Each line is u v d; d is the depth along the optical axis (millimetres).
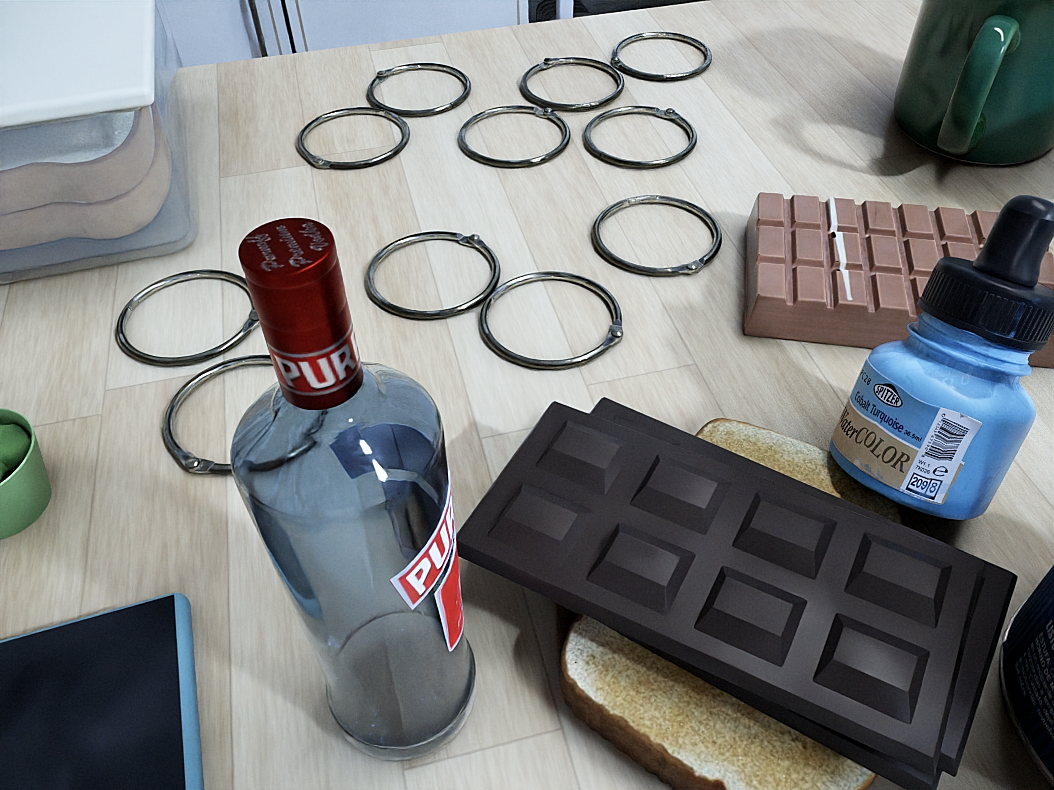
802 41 518
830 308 330
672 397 323
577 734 238
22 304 364
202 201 413
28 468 275
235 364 334
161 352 343
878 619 222
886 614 223
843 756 218
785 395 323
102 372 336
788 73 491
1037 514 285
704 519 242
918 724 203
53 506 293
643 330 348
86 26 364
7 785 221
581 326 350
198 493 296
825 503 247
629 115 462
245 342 346
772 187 415
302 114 467
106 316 358
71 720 232
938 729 202
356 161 429
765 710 225
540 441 267
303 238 135
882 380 261
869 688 207
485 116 461
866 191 411
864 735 204
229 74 499
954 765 206
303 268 130
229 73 500
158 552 280
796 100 470
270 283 130
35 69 339
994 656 252
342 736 238
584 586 232
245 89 487
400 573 171
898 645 214
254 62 509
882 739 202
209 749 236
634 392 325
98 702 236
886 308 326
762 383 327
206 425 316
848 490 274
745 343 342
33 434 280
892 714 205
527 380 330
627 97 475
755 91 478
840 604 225
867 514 254
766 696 212
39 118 324
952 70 401
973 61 361
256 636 259
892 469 259
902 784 212
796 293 333
